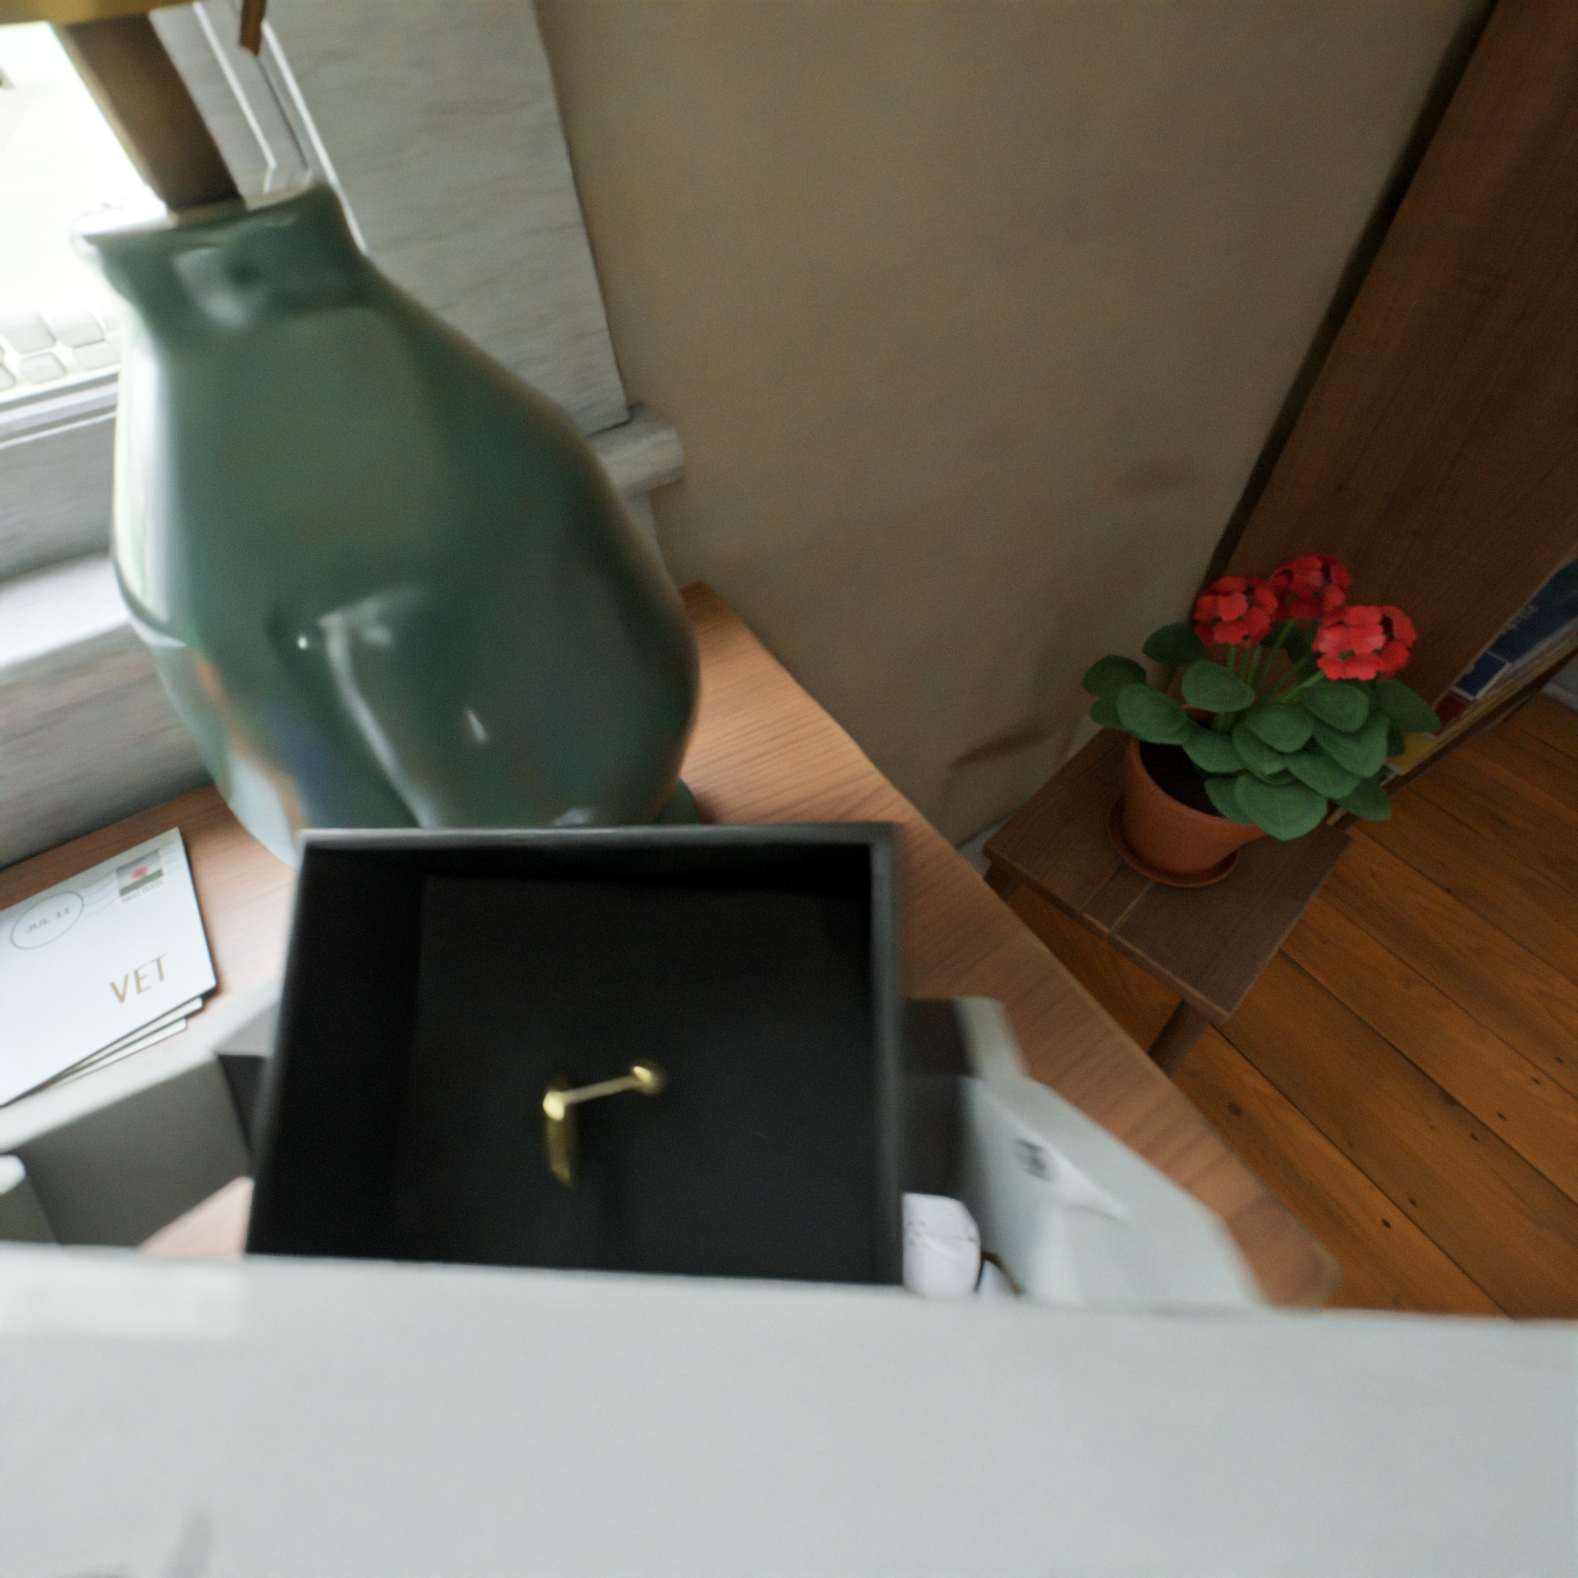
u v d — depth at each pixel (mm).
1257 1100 990
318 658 158
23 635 311
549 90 292
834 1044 94
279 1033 81
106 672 318
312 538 151
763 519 508
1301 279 648
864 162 390
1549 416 592
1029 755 1016
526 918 102
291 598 153
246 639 156
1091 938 1151
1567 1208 893
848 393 478
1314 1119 972
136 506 155
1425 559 711
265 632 155
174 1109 81
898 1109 71
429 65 270
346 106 266
